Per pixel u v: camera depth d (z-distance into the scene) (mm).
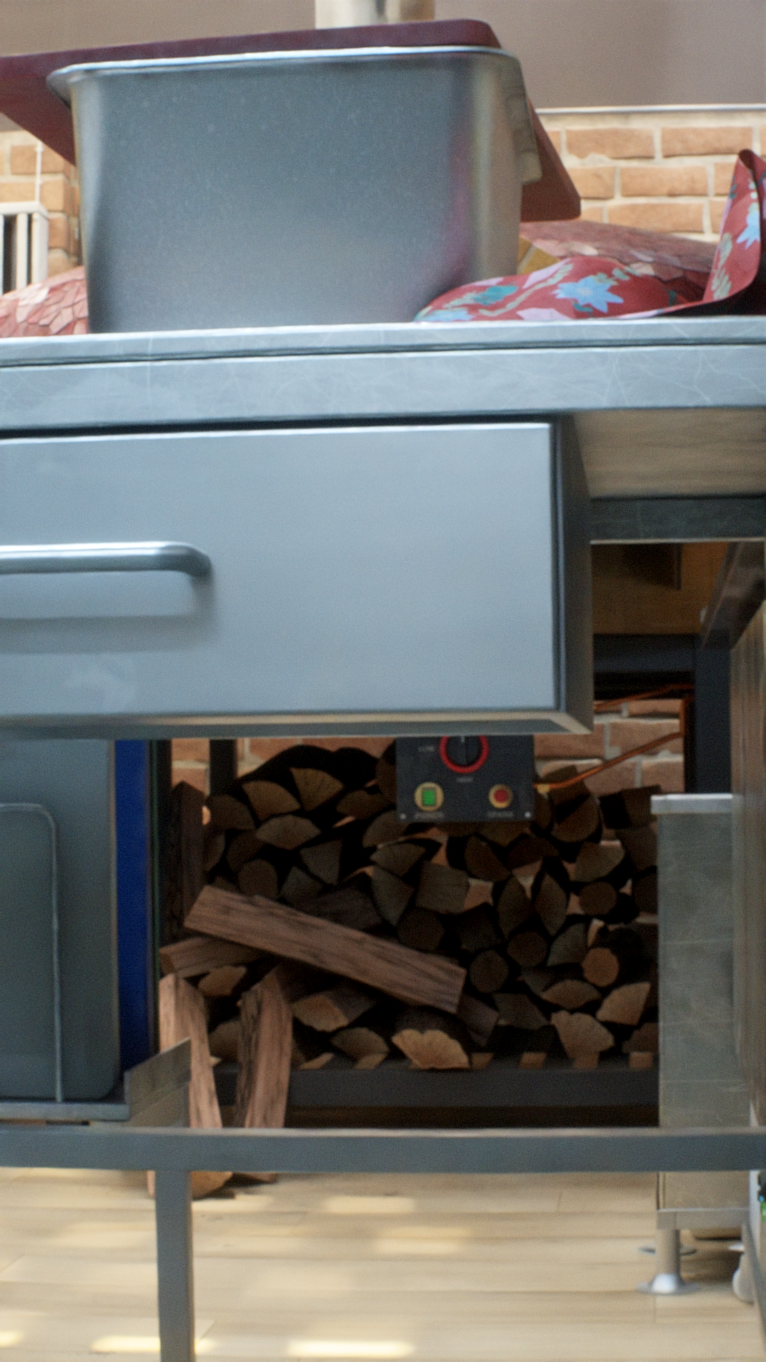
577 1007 4331
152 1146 1611
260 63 1337
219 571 1059
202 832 4838
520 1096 4165
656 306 1236
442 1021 4342
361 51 1320
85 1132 1617
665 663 4165
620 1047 4507
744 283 1108
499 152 1386
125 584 1063
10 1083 1689
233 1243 3544
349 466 1054
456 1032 4330
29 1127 1636
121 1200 3919
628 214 6333
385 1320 3014
